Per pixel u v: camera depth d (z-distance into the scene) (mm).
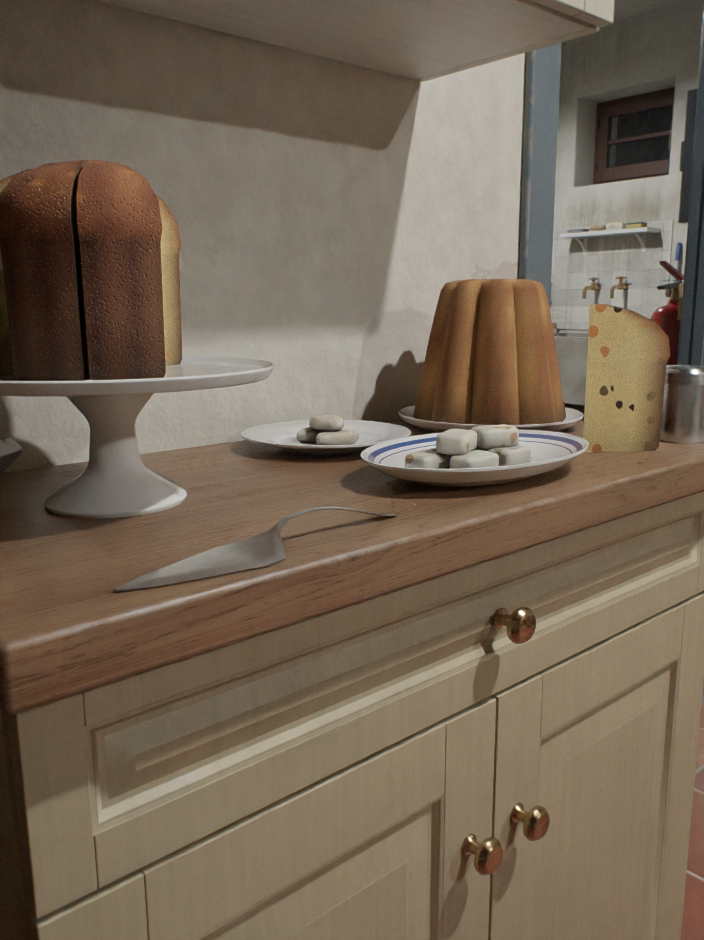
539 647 795
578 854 912
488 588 731
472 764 750
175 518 643
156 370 602
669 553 949
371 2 828
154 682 511
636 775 978
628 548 894
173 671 519
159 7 838
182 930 555
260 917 610
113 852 510
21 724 457
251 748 580
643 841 1018
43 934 486
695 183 2139
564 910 909
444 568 620
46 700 423
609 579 869
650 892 1070
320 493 725
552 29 913
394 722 669
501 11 856
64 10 805
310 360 1073
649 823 1024
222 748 563
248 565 521
